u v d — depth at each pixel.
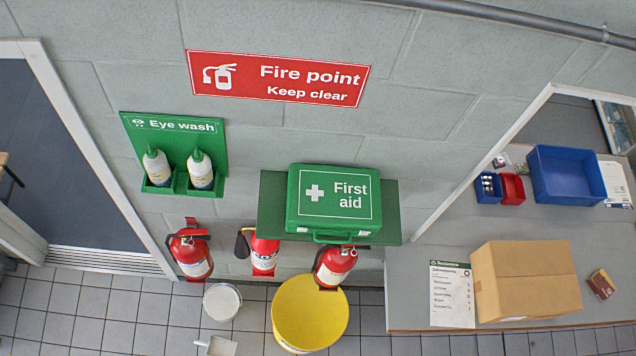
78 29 0.842
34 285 2.529
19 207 2.749
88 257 2.669
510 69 0.935
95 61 0.933
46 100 3.171
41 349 2.356
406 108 1.079
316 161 1.323
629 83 0.946
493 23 0.819
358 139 1.210
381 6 0.798
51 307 2.485
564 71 0.928
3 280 2.506
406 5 0.727
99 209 2.830
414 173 1.380
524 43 0.861
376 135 1.193
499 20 0.744
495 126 1.136
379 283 2.651
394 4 0.727
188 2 0.791
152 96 1.048
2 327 2.370
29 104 3.136
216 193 1.348
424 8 0.732
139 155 1.288
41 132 3.037
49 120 3.093
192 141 1.214
